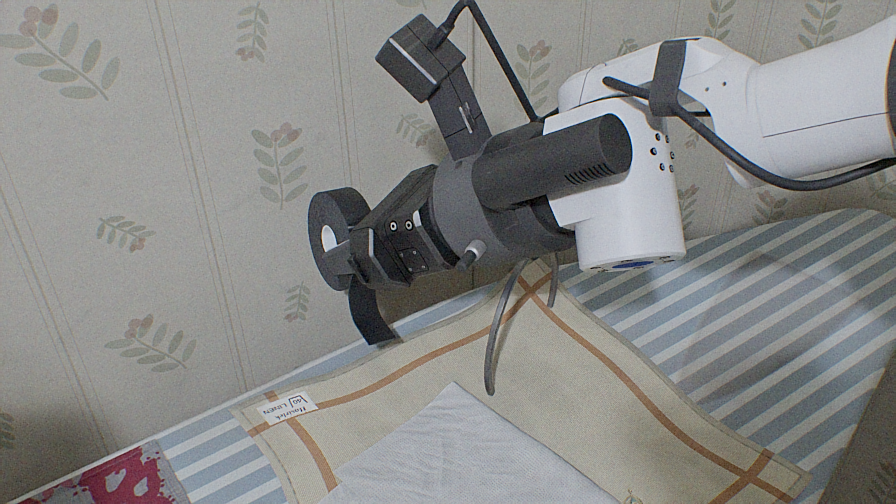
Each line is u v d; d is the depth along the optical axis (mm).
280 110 696
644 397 710
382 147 778
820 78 439
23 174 602
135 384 754
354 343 762
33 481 744
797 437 678
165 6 599
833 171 1005
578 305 796
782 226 889
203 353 781
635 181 513
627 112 519
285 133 710
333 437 680
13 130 583
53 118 594
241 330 793
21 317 658
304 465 659
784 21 984
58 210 631
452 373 732
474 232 580
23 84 571
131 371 744
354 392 716
